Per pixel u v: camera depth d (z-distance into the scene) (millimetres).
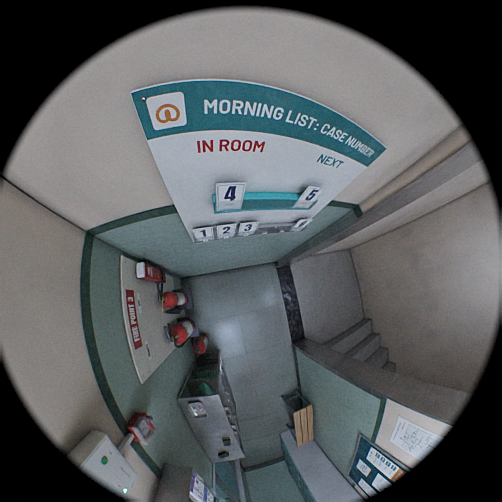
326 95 107
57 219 160
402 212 690
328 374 893
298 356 1457
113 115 78
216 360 1322
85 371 171
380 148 186
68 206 169
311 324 1731
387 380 429
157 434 277
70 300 202
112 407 186
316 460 572
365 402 459
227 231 551
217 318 1552
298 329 1683
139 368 415
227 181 313
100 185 186
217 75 80
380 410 330
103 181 182
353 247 2065
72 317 196
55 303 148
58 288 166
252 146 220
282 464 878
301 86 99
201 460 376
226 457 483
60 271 178
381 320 1553
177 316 1126
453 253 462
